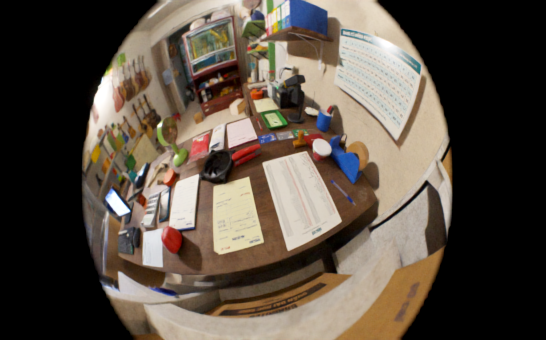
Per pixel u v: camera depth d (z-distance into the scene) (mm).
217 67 1608
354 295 72
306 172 415
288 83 475
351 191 362
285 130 554
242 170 434
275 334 64
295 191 378
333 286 191
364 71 209
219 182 412
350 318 55
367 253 331
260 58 1617
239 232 316
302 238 300
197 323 76
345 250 366
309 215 333
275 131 551
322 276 311
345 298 74
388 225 258
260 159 458
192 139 589
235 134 549
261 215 343
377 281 69
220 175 396
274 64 1103
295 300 215
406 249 130
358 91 291
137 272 316
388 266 72
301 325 67
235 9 1001
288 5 152
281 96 619
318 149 399
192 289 380
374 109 247
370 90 228
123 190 646
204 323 82
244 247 293
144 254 232
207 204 367
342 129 521
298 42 537
